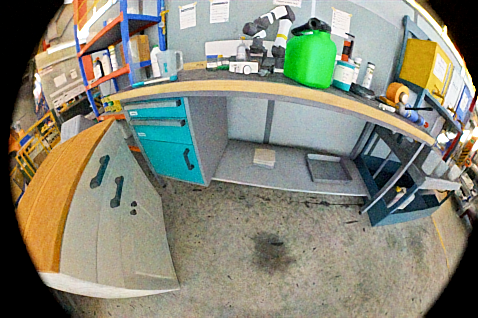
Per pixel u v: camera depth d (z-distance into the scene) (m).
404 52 0.419
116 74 0.633
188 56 0.907
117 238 0.304
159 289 0.358
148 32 0.756
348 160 1.217
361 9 0.392
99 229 0.234
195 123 0.633
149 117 0.613
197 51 0.876
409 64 0.426
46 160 0.217
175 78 0.476
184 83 0.440
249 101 1.163
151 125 0.643
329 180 0.963
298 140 1.337
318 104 0.450
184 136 0.658
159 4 0.542
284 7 0.470
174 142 0.707
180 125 0.579
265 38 0.760
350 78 0.450
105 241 0.237
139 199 0.618
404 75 0.519
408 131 0.350
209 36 0.787
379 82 0.718
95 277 0.122
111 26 0.369
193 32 0.764
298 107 1.115
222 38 0.794
